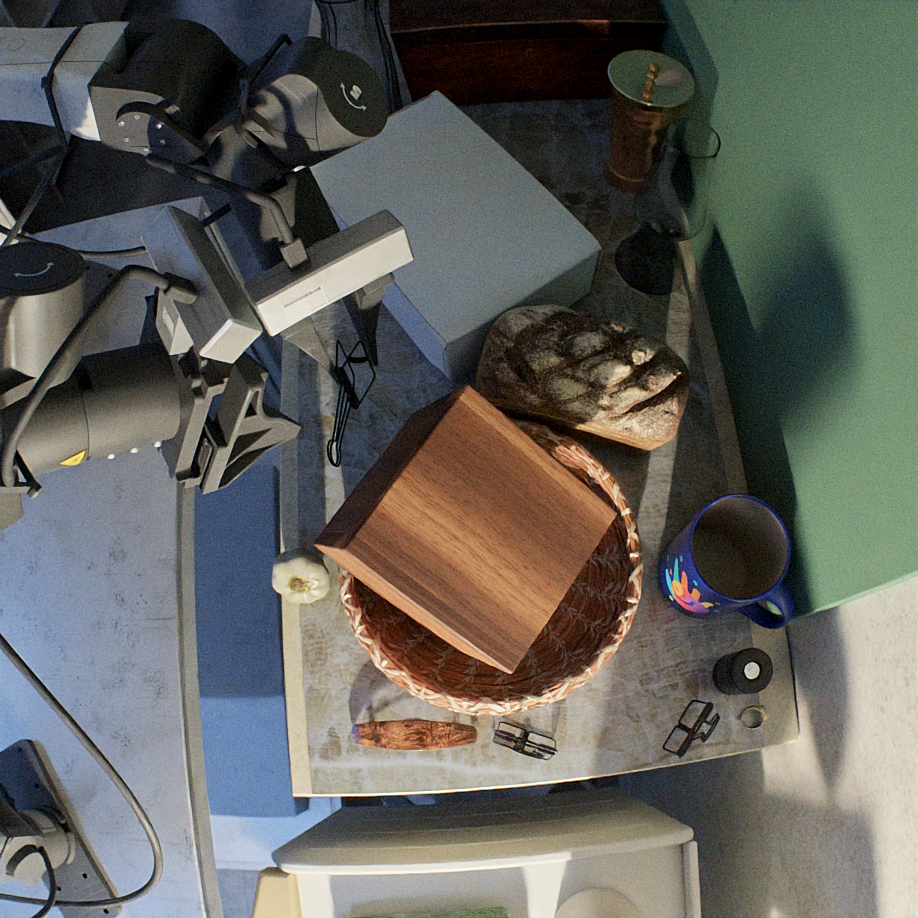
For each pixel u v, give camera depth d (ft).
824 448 1.548
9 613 2.075
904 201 1.095
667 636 1.917
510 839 2.048
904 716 1.288
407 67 2.316
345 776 1.794
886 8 0.982
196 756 2.037
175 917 1.751
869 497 1.352
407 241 1.272
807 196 1.473
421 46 2.216
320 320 2.258
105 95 1.105
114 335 2.428
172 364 1.233
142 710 1.982
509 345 1.891
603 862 1.862
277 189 1.374
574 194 2.424
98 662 2.030
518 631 1.503
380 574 1.415
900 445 1.220
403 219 2.072
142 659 2.038
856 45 1.119
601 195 2.423
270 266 1.446
